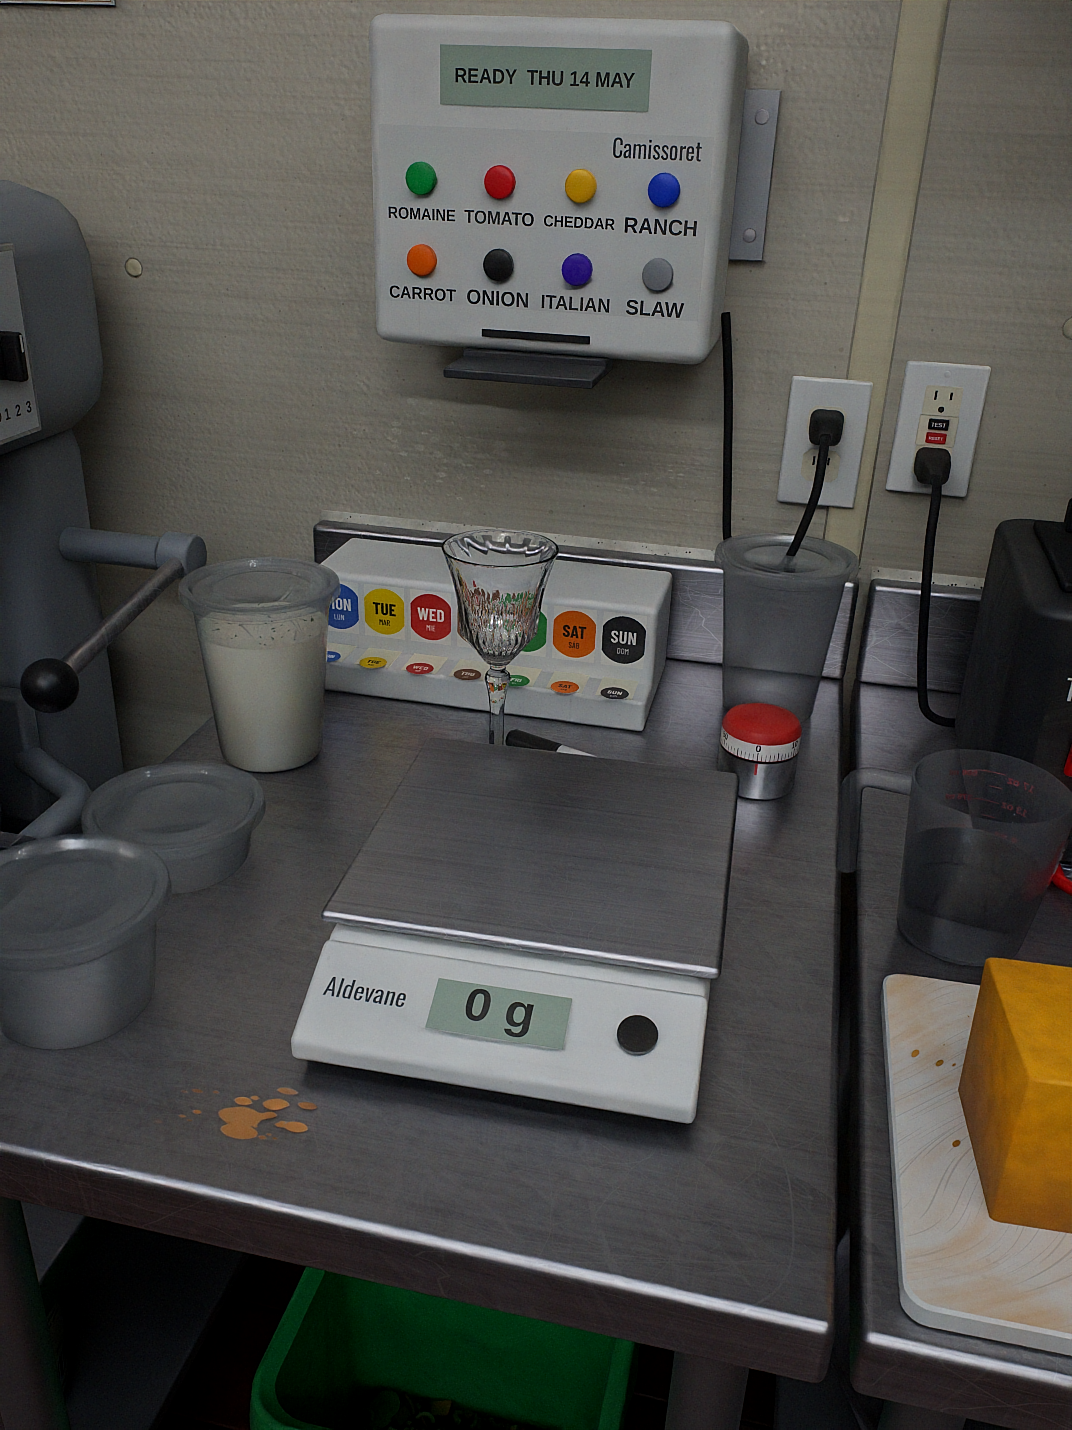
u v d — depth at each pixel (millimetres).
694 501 1142
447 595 1072
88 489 1285
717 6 965
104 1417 1222
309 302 1144
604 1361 1181
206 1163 603
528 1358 1229
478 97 909
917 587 1105
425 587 1074
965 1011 707
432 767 848
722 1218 583
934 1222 569
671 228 918
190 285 1163
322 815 904
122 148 1121
